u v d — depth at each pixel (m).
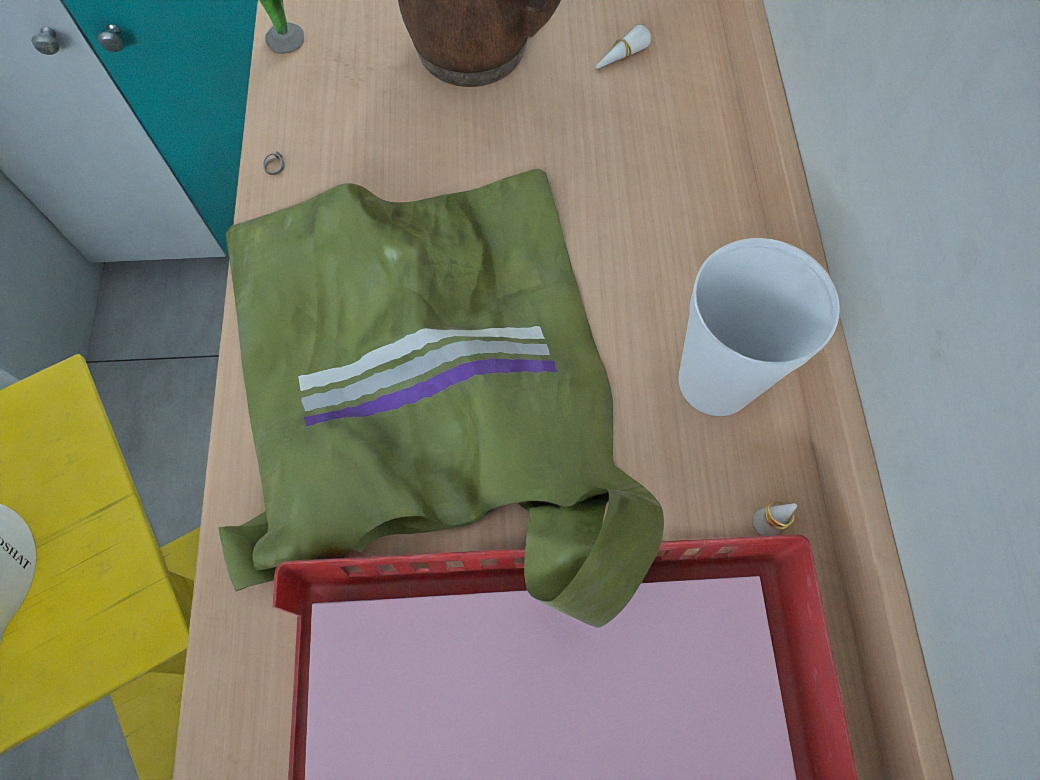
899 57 0.484
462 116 0.738
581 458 0.572
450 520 0.577
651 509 0.526
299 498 0.561
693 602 0.529
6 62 1.154
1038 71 0.363
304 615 0.551
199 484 1.524
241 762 0.521
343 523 0.547
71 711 0.671
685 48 0.770
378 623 0.525
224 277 1.709
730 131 0.729
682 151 0.720
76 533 0.732
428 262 0.630
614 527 0.495
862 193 0.541
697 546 0.520
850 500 0.544
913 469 0.491
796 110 0.650
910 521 0.498
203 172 1.408
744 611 0.527
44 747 1.340
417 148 0.723
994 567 0.414
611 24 0.784
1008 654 0.406
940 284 0.451
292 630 0.554
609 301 0.658
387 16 0.790
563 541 0.513
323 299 0.645
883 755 0.513
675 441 0.609
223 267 1.720
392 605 0.529
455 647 0.519
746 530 0.581
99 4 1.070
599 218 0.691
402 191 0.704
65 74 1.181
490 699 0.506
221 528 0.554
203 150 1.354
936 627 0.473
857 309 0.557
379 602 0.530
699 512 0.586
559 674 0.512
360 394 0.621
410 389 0.613
